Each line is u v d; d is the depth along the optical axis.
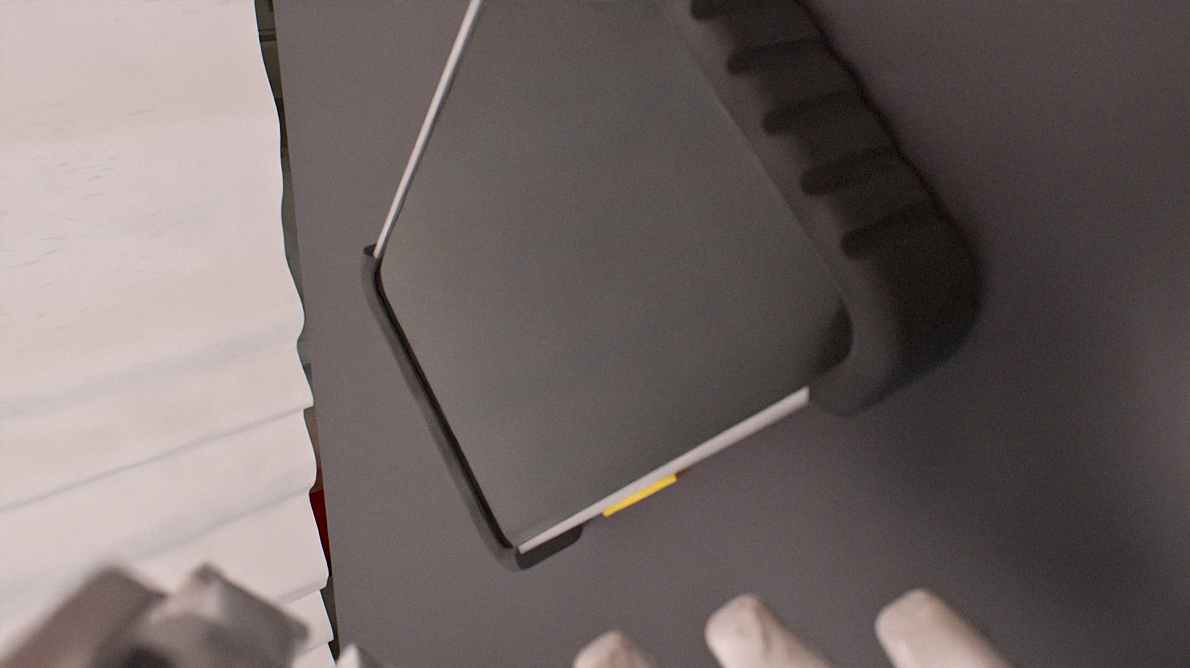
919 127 0.159
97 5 0.410
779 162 0.142
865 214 0.140
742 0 0.156
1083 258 0.142
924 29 0.153
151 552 0.625
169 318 0.511
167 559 0.651
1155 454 0.142
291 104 0.454
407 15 0.315
